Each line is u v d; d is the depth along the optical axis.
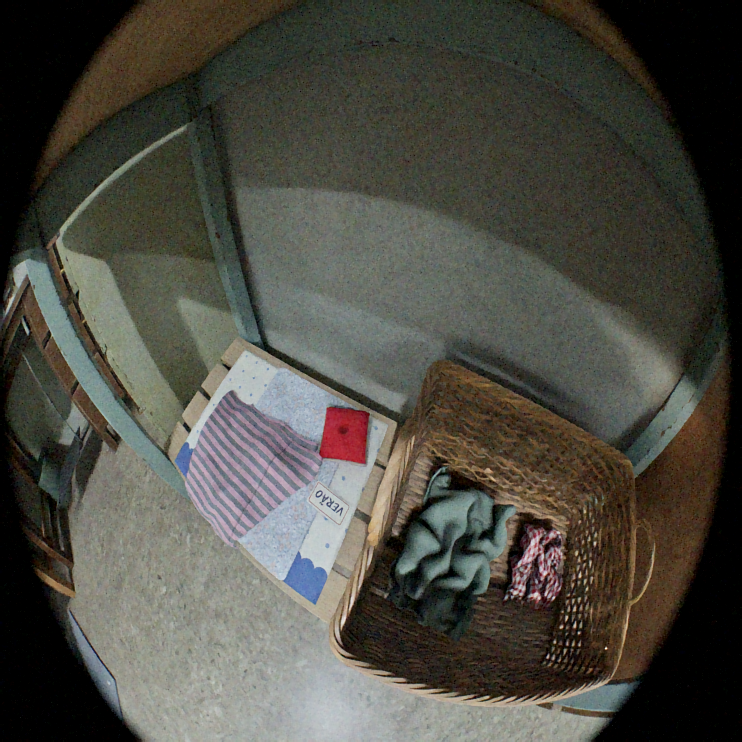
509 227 0.246
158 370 0.452
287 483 0.375
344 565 0.331
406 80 0.192
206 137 0.286
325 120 0.263
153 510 0.511
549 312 0.273
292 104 0.258
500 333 0.340
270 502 0.361
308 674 0.347
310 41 0.151
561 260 0.225
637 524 0.131
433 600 0.250
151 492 0.542
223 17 0.081
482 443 0.340
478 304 0.334
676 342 0.117
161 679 0.193
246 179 0.379
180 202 0.383
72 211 0.090
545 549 0.287
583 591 0.189
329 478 0.407
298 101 0.253
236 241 0.502
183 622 0.347
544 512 0.343
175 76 0.147
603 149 0.109
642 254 0.129
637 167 0.081
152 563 0.414
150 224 0.326
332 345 0.561
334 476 0.413
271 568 0.315
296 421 0.466
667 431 0.136
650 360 0.175
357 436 0.414
